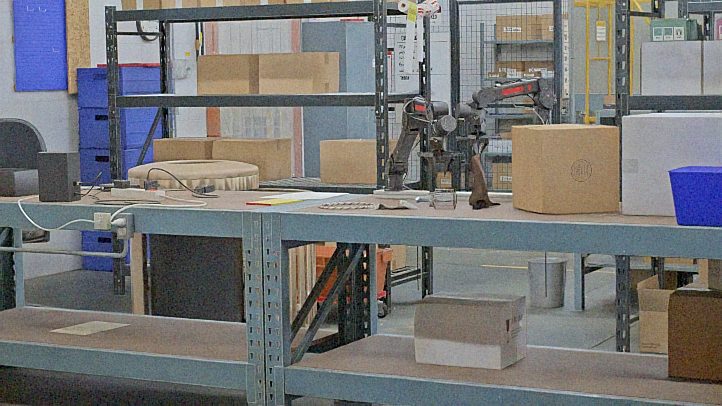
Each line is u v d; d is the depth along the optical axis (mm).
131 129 10558
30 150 8469
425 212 5516
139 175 7729
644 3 11944
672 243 4928
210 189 6569
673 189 4927
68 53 10611
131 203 6083
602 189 5390
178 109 11828
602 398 5090
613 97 11639
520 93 5766
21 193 6522
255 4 8898
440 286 9688
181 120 11948
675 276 9271
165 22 9857
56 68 10543
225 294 7846
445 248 11676
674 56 7178
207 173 7639
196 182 7626
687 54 7148
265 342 5710
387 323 8338
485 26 15719
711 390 5149
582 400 5124
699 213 4902
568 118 15376
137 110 10616
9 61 10147
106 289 9812
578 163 5357
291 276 7457
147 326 6624
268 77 9157
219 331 6467
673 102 7040
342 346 6073
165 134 9983
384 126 8525
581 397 5125
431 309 5655
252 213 5687
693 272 9171
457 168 14373
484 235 5243
